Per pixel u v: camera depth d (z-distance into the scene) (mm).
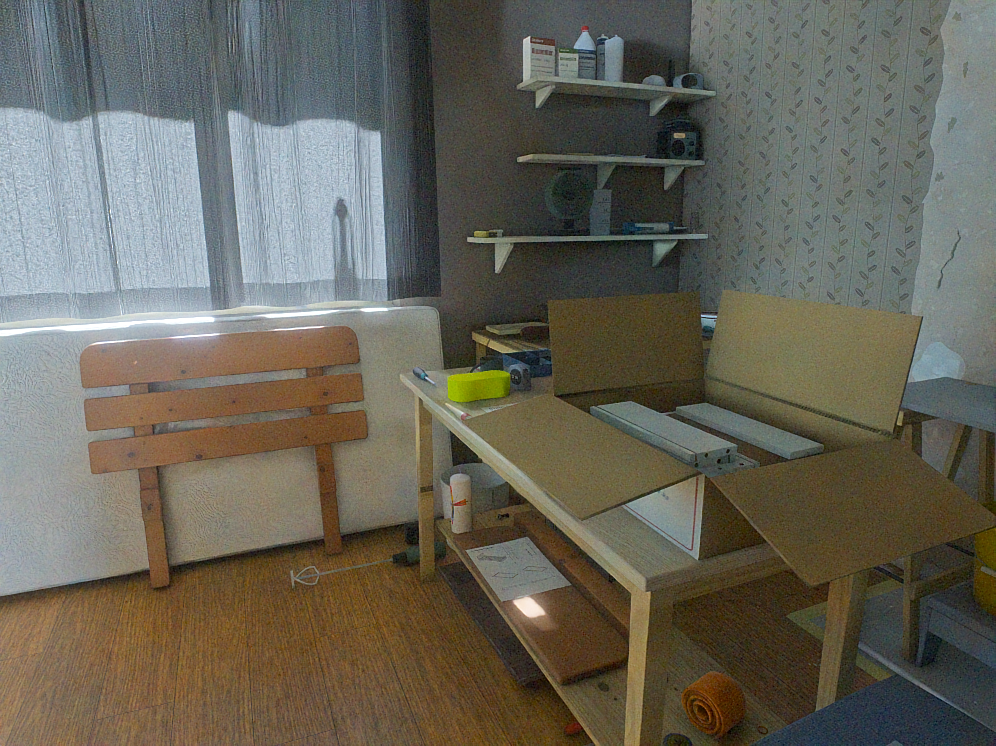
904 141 2103
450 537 2090
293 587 2175
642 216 3105
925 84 2016
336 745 1522
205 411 2244
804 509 860
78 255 2119
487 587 1800
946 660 1775
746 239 2812
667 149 2946
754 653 1833
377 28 2326
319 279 2510
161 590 2182
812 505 869
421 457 2111
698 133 2977
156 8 2083
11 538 2085
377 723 1591
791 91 2505
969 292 1961
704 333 2680
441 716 1614
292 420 2352
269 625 1990
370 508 2540
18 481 2089
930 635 1733
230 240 2366
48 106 2022
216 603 2107
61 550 2140
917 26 2017
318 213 2461
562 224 2950
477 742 1530
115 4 2078
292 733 1559
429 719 1604
